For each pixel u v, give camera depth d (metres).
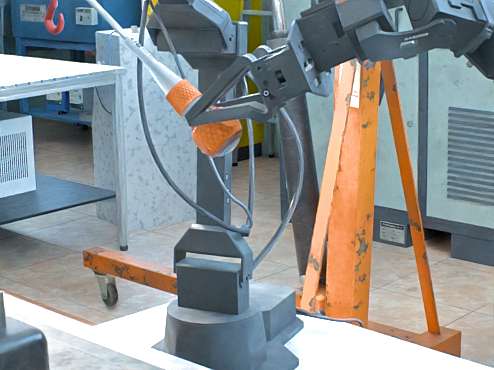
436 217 4.339
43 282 4.133
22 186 4.532
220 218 1.429
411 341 2.953
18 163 4.501
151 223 4.855
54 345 0.694
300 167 1.525
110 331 1.613
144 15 1.293
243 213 5.053
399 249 4.454
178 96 0.924
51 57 7.443
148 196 4.824
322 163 4.688
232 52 1.358
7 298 1.302
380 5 0.855
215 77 1.409
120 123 4.413
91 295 3.981
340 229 2.729
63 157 6.339
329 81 0.924
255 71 0.869
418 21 0.868
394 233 4.491
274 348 1.514
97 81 4.300
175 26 1.330
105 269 3.811
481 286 3.980
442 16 0.854
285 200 4.869
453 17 0.857
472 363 1.464
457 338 3.003
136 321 1.652
